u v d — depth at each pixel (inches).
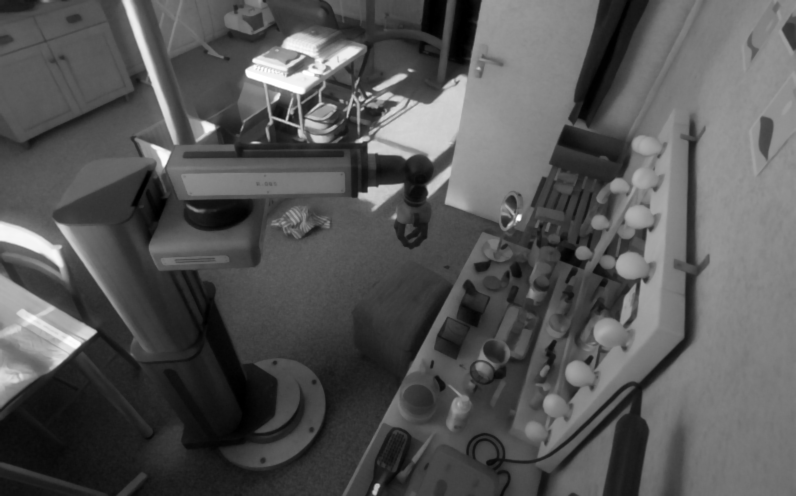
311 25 122.29
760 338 18.62
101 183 39.07
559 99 86.79
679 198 33.23
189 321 49.05
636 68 77.56
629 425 21.06
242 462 67.75
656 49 74.46
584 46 78.89
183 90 151.04
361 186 40.03
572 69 82.22
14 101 113.23
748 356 18.96
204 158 37.20
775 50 29.77
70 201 37.17
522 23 80.89
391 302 71.66
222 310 89.24
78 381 76.78
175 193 37.86
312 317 89.60
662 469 22.42
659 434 24.28
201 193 38.14
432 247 106.21
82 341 50.69
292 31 128.77
